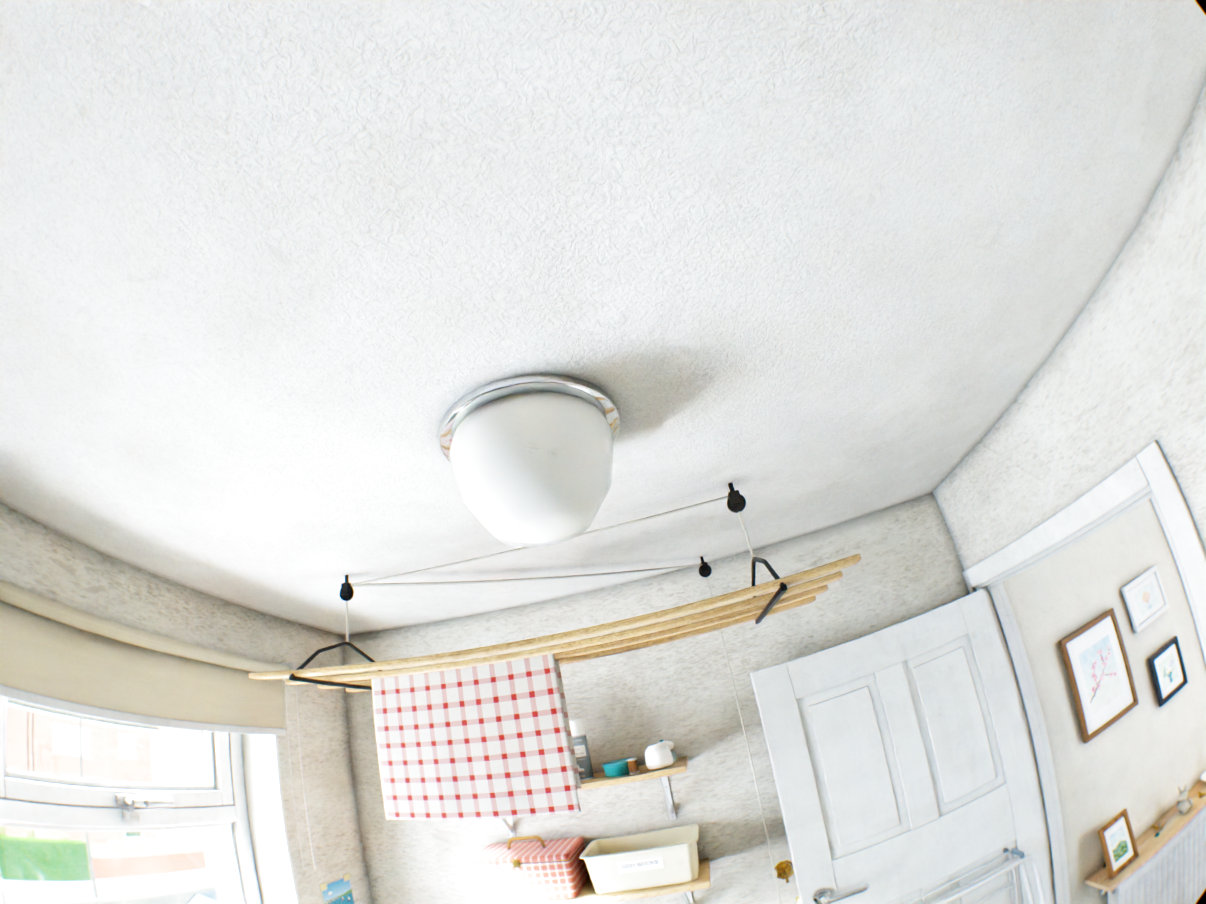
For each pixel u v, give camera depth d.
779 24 0.274
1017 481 0.998
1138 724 0.868
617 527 1.108
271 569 0.997
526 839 1.150
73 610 0.624
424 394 0.591
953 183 0.414
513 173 0.367
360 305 0.451
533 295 0.491
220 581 1.021
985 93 0.312
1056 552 0.900
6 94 0.129
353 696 1.545
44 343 0.335
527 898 0.990
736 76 0.314
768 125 0.356
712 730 1.300
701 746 1.284
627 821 1.218
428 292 0.458
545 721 0.904
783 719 1.192
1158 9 0.150
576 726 1.252
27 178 0.195
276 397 0.532
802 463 0.998
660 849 1.005
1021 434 0.952
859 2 0.252
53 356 0.354
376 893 1.187
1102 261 0.535
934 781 1.006
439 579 1.222
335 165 0.320
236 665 1.057
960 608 1.208
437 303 0.473
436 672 0.989
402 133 0.314
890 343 0.669
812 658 1.252
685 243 0.464
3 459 0.444
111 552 0.788
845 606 1.376
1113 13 0.185
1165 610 0.973
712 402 0.729
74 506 0.608
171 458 0.576
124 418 0.478
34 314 0.301
